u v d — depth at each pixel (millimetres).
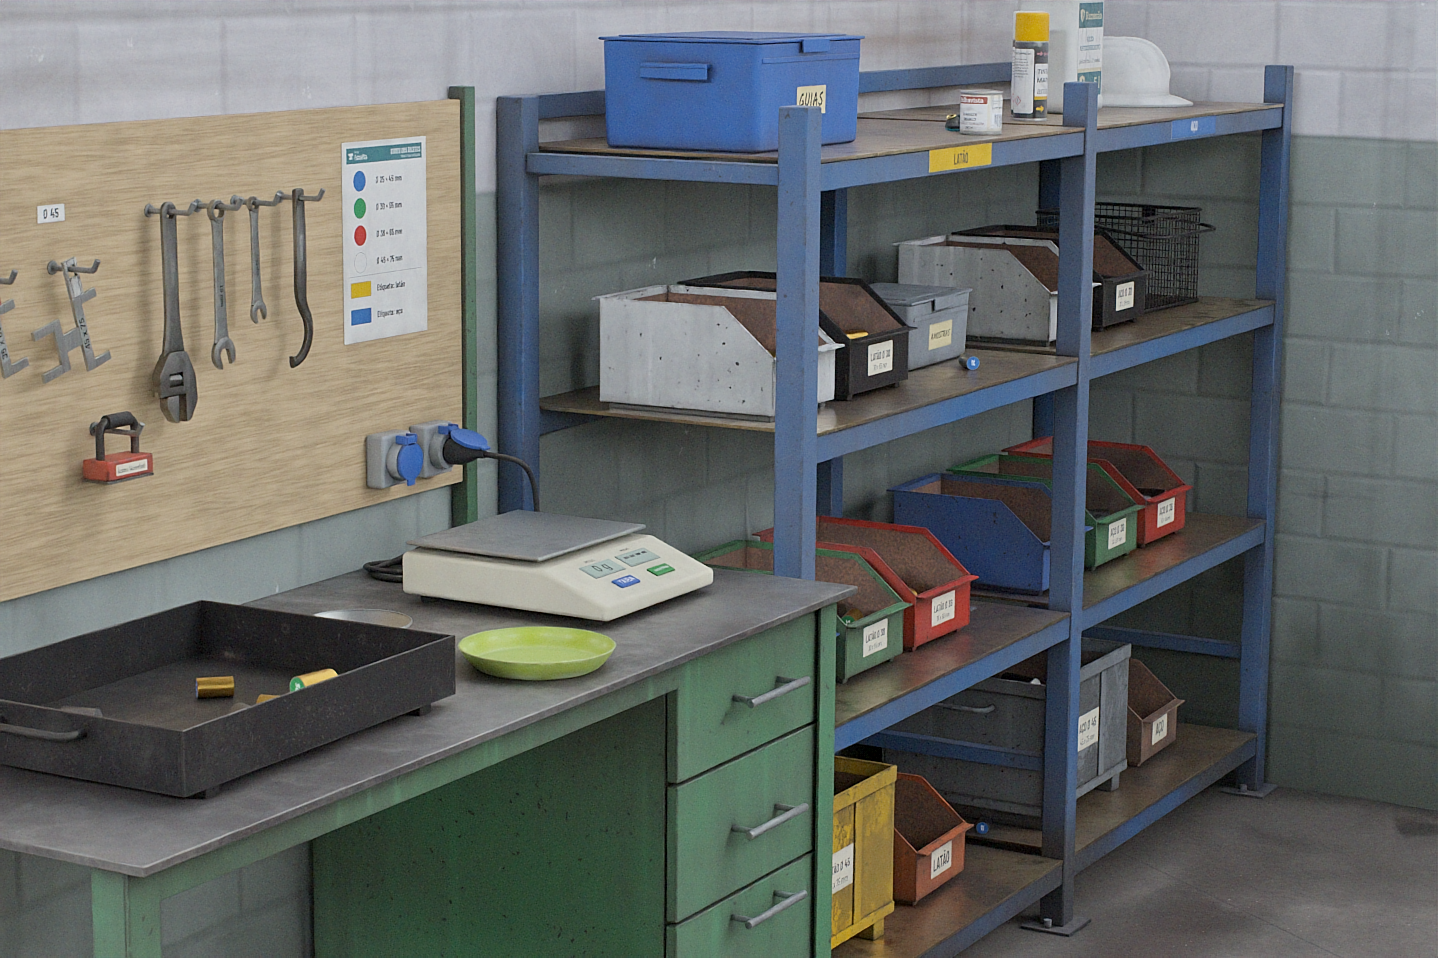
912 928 5169
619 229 5033
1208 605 6594
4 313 3721
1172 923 5639
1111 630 6636
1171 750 6340
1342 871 5968
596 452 5038
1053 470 5458
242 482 4169
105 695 3631
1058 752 5540
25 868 3892
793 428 4485
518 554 4140
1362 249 6296
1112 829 5774
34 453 3793
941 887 5397
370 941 4353
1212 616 6593
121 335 3917
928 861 5308
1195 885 5871
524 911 4203
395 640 3693
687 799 4070
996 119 5065
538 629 3963
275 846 3260
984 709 5710
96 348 3877
